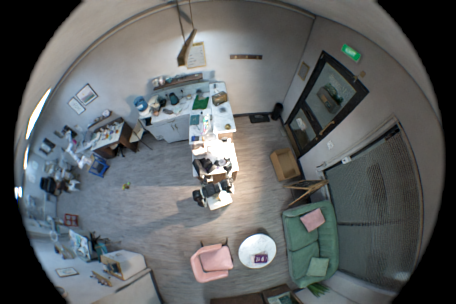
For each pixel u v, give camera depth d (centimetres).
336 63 88.7
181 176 243.5
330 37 70.7
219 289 151.1
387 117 46.4
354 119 94.9
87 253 86.4
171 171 247.3
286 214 181.0
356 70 64.2
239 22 96.9
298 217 171.8
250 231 202.8
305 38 110.1
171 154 262.9
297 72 178.1
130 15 38.4
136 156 261.1
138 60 114.2
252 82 208.3
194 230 202.4
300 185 190.4
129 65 114.1
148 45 99.1
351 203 112.0
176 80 166.9
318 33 84.1
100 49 58.8
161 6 50.7
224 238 197.7
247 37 121.2
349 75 78.4
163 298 126.3
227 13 82.3
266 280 158.1
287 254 179.7
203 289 149.6
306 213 173.8
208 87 205.7
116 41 65.7
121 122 211.0
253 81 206.1
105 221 187.7
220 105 173.4
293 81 201.1
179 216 211.8
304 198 207.1
